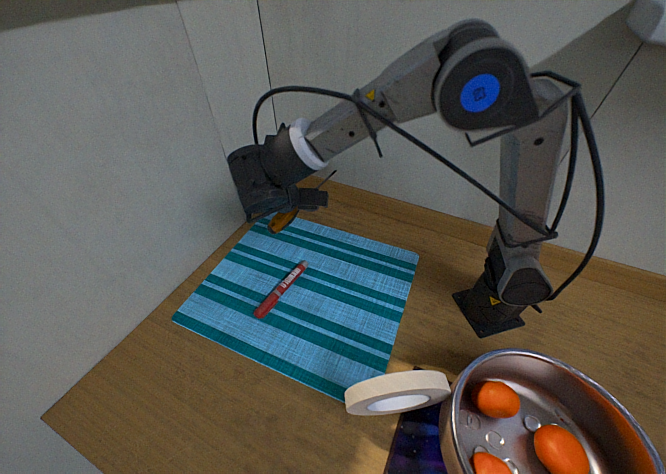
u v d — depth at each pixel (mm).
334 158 631
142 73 358
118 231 396
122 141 362
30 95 277
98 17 303
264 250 586
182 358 435
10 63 258
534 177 270
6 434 354
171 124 414
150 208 428
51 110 294
